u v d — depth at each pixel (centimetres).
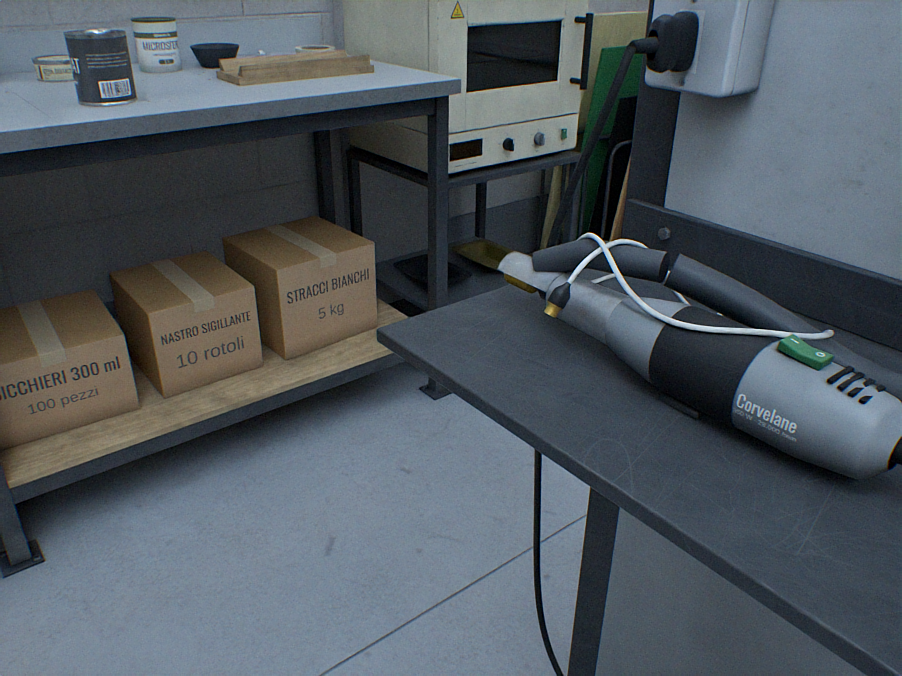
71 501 177.1
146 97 153.5
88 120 133.1
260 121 156.2
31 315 173.6
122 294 183.1
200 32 203.6
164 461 191.1
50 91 158.5
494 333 57.1
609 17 267.7
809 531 38.0
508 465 191.1
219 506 176.1
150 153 144.8
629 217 71.6
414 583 155.4
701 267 50.1
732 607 76.7
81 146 136.7
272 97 154.9
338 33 227.9
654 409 47.9
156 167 211.8
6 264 196.9
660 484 41.2
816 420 39.6
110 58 141.7
